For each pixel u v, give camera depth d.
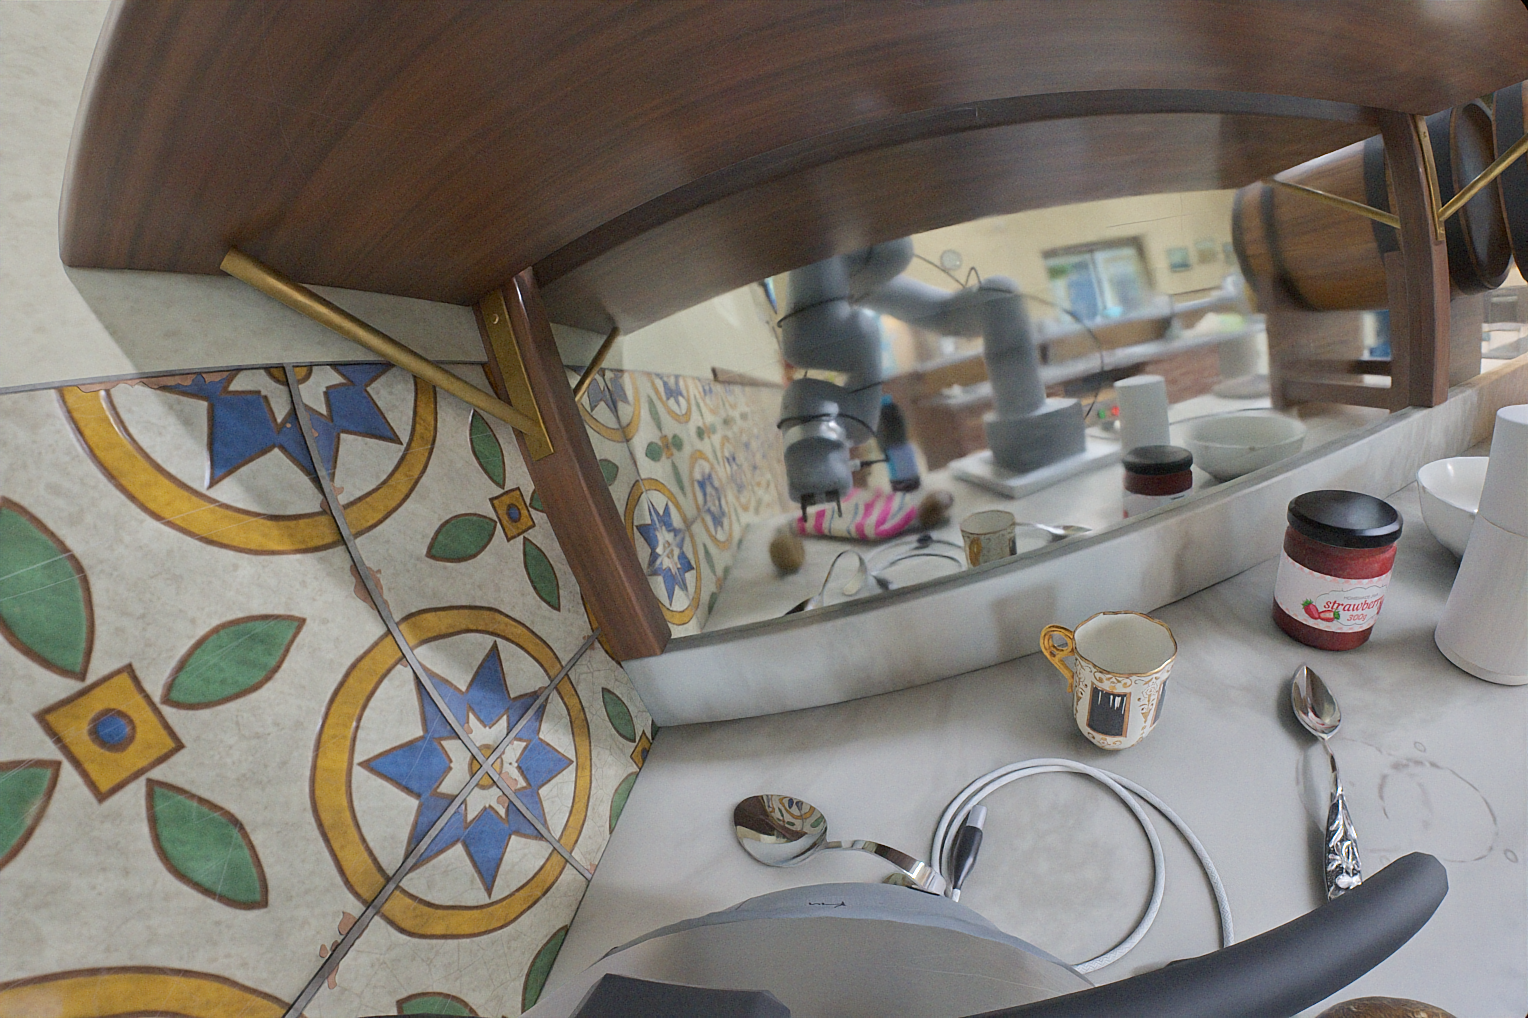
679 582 0.264
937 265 0.186
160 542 0.055
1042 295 0.181
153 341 0.052
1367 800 0.052
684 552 0.257
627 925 0.144
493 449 0.215
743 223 0.193
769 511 0.241
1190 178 0.137
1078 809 0.132
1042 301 0.182
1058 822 0.131
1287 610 0.134
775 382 0.218
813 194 0.183
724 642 0.263
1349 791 0.059
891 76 0.120
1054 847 0.122
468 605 0.173
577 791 0.197
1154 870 0.091
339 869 0.074
